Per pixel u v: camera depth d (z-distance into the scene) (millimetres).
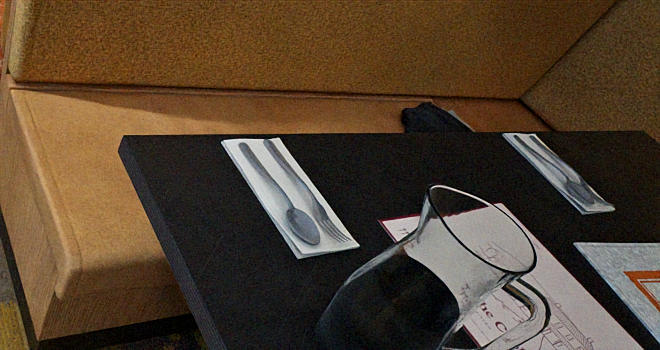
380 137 929
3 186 1348
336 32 1419
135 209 1081
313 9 1330
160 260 1042
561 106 1934
